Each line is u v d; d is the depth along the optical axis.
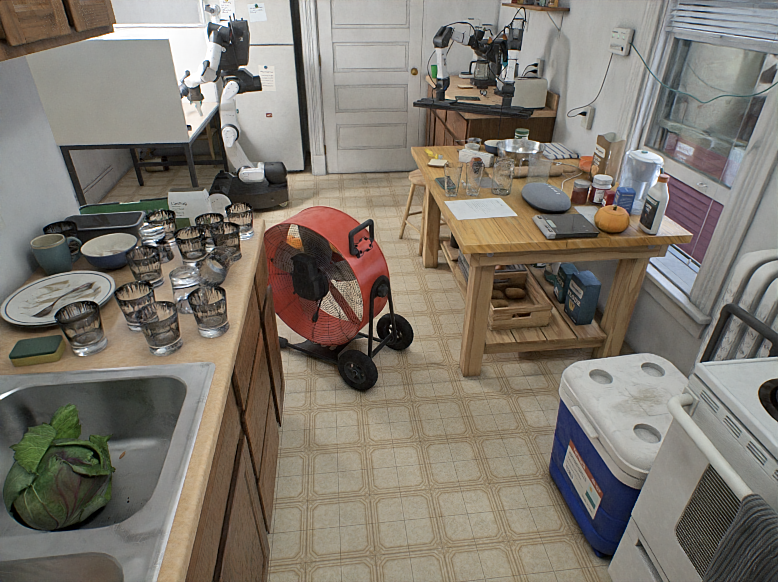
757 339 1.520
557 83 3.326
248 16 4.190
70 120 3.212
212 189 4.000
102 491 0.979
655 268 2.404
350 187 4.654
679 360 2.268
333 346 2.638
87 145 3.319
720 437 1.046
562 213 2.217
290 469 1.975
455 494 1.883
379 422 2.187
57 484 0.908
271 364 1.828
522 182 2.554
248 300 1.410
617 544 1.604
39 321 1.219
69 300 1.329
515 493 1.889
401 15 4.293
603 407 1.535
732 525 0.922
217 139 5.350
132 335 1.220
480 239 1.990
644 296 2.503
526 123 3.372
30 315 1.260
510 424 2.182
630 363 1.712
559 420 1.774
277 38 4.301
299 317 2.612
